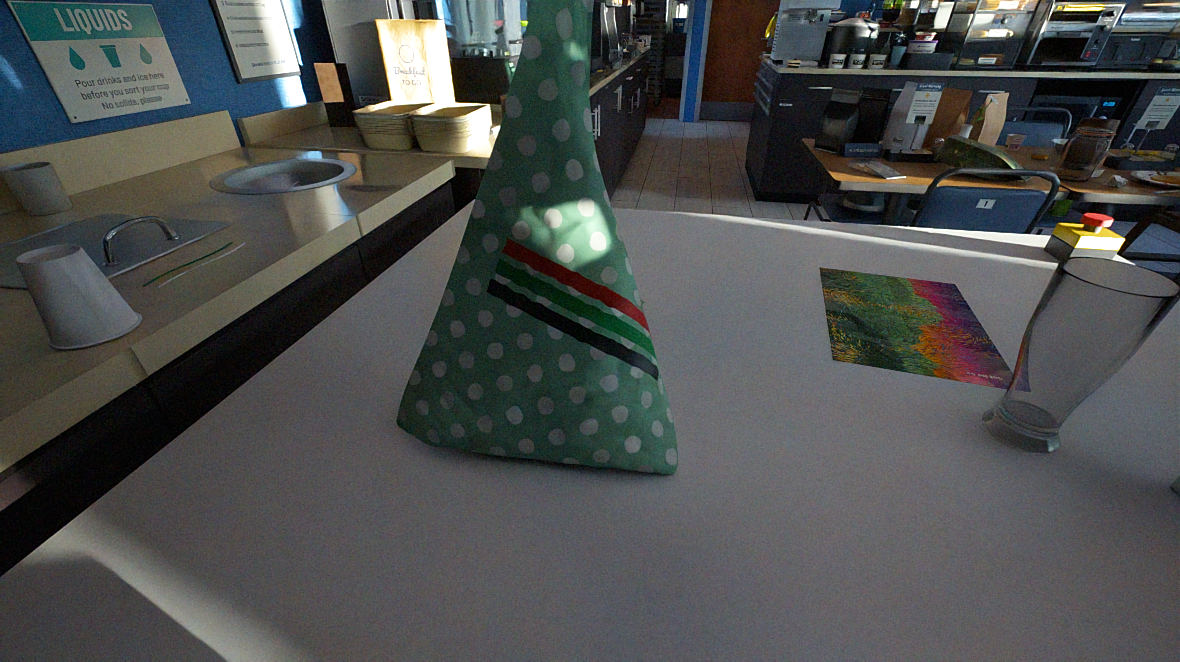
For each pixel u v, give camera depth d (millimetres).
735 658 346
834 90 2140
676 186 4343
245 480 475
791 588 389
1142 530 436
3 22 869
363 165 1176
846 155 2109
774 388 597
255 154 1257
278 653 348
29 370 500
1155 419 556
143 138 1084
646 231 1028
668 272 864
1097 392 595
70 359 516
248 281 675
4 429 441
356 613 371
